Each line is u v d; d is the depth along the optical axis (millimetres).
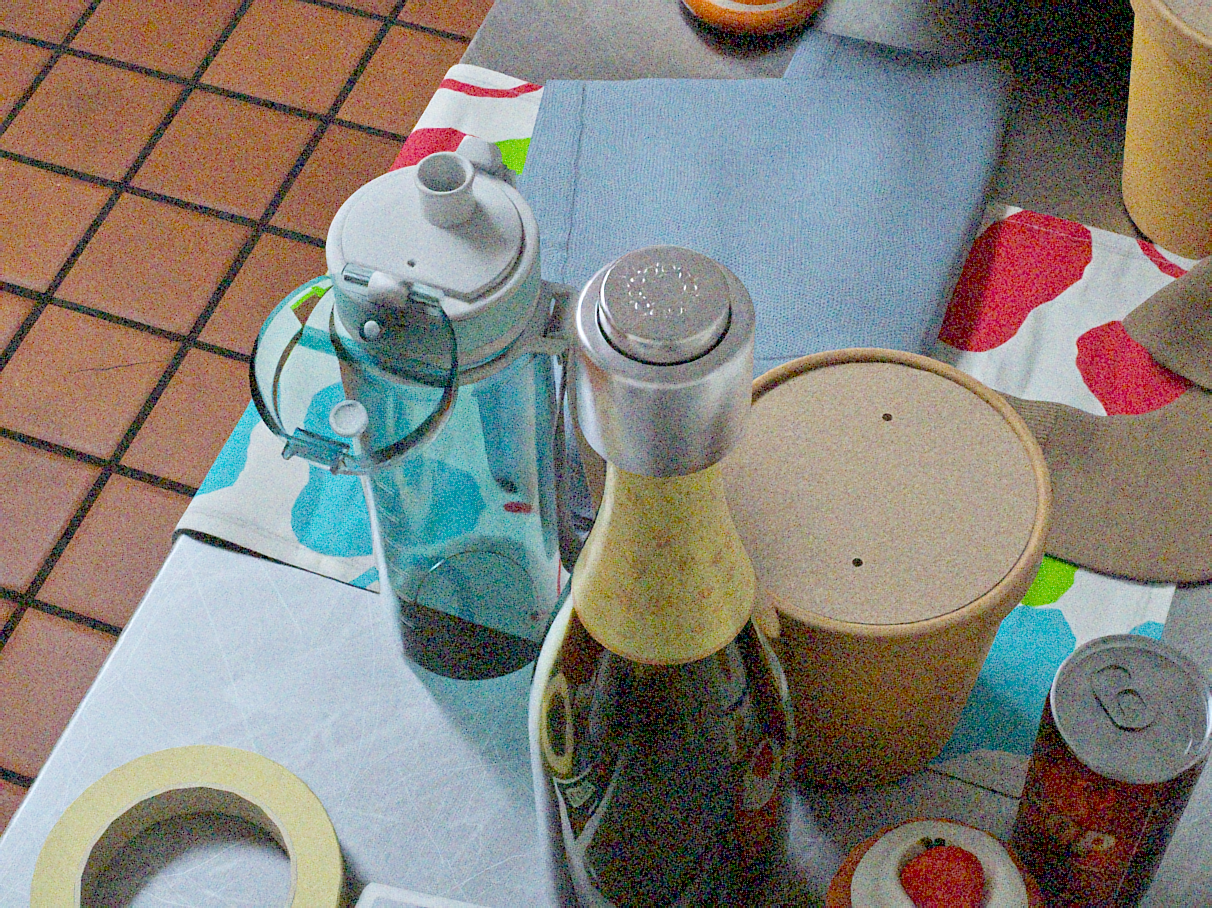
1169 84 927
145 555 1978
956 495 766
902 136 1029
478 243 723
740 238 990
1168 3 906
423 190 717
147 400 2082
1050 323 979
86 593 1956
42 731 1875
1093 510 916
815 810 845
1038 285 992
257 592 911
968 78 1053
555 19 1105
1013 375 963
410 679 885
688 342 564
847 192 1004
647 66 1084
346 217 735
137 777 841
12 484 2028
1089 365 965
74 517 2006
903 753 826
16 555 1982
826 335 953
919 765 847
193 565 920
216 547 925
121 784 840
